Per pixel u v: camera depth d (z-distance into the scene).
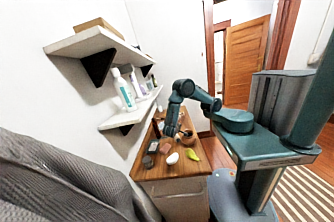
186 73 1.308
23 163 0.120
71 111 0.305
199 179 0.531
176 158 0.574
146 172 0.563
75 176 0.188
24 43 0.229
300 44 1.115
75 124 0.309
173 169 0.540
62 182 0.148
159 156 0.650
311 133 0.262
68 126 0.289
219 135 0.474
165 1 0.986
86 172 0.199
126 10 1.013
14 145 0.138
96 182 0.211
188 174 0.495
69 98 0.307
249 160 0.313
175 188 0.584
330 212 0.721
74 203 0.166
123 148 0.521
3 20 0.202
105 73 0.393
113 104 0.514
